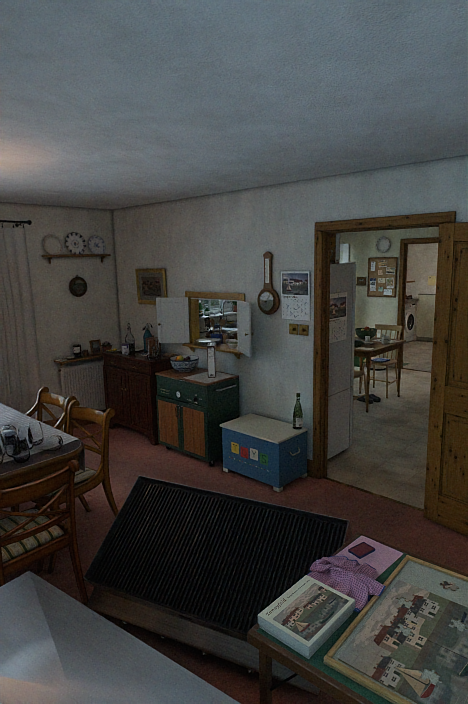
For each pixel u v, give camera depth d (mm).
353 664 1349
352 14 1207
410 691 1261
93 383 5499
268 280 4094
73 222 5196
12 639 1481
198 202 4559
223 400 4314
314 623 1459
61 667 1374
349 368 4471
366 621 1512
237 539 2409
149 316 5334
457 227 2963
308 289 3847
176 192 4255
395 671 1323
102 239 5450
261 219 4080
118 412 5223
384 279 7932
